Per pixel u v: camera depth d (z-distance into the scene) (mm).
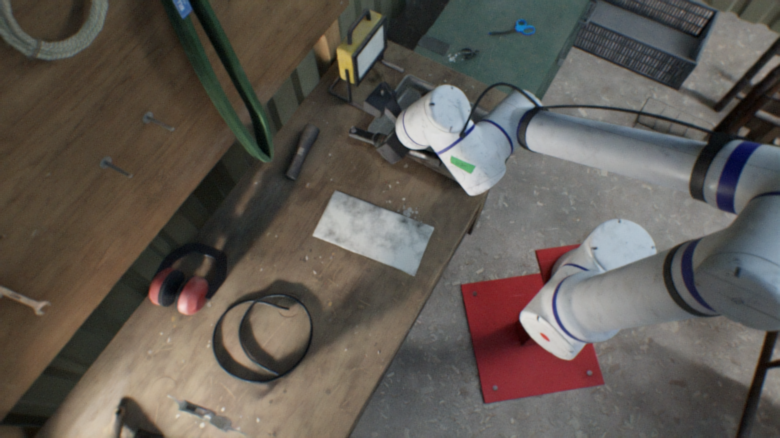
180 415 1230
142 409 1235
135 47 945
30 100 814
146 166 1119
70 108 884
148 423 1223
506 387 2069
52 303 1063
